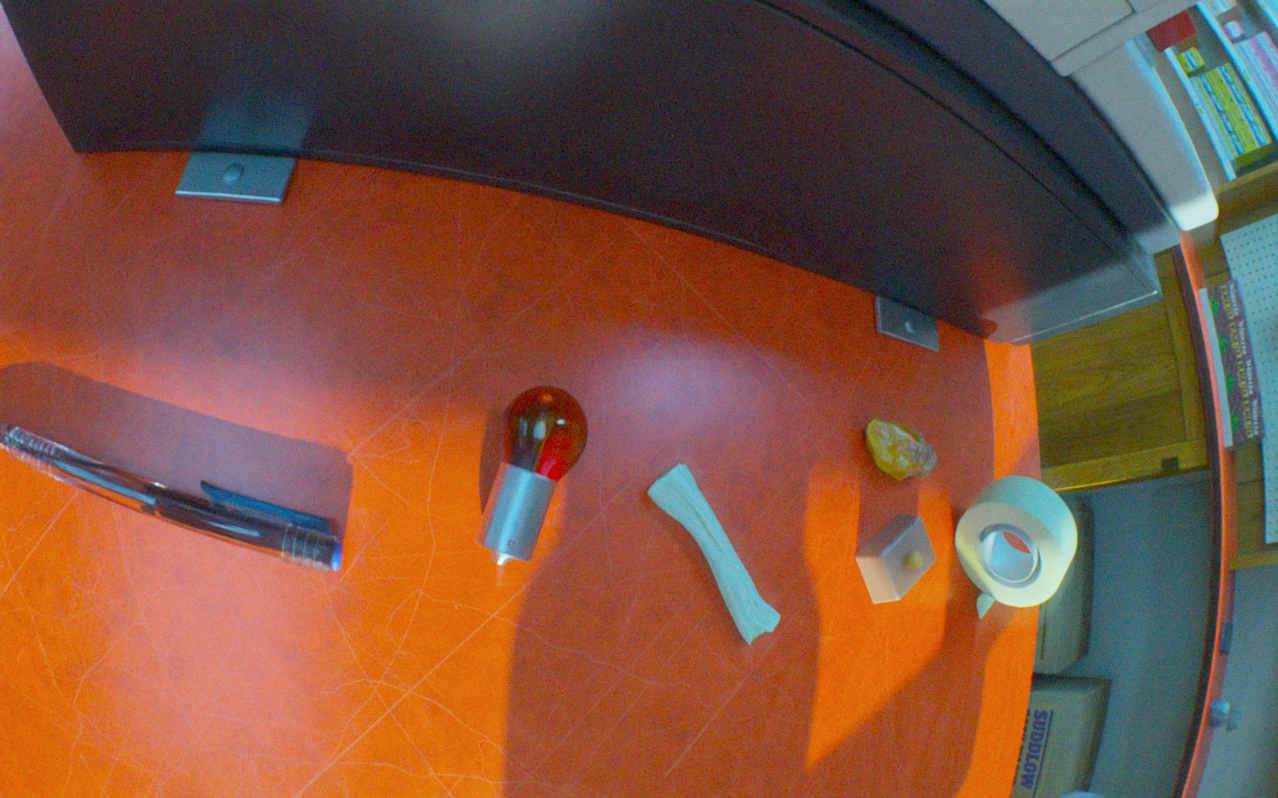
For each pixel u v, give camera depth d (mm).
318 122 132
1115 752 962
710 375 192
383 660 138
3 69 86
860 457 213
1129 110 102
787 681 185
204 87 106
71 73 77
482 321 165
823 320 216
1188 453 789
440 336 160
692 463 184
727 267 202
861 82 115
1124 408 971
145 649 109
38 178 103
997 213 156
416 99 129
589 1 99
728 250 204
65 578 100
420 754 137
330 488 141
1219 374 755
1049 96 108
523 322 170
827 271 215
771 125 137
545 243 177
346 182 154
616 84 126
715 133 142
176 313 128
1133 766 885
